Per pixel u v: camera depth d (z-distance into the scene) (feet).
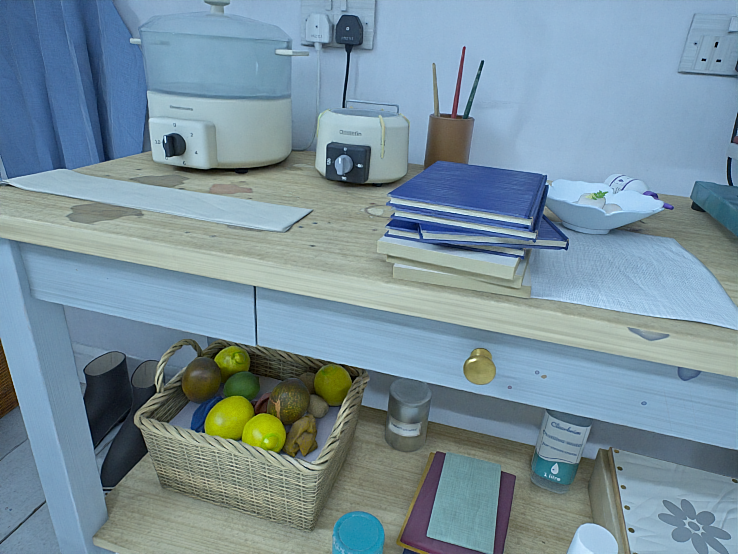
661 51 2.718
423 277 1.545
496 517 2.881
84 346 4.857
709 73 2.677
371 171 2.512
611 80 2.833
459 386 1.726
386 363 1.772
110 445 3.964
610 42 2.765
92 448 2.657
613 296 1.541
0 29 3.602
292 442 2.870
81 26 3.364
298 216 2.043
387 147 2.499
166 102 2.504
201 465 2.843
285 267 1.605
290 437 2.914
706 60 2.654
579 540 2.144
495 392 1.696
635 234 2.139
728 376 1.462
